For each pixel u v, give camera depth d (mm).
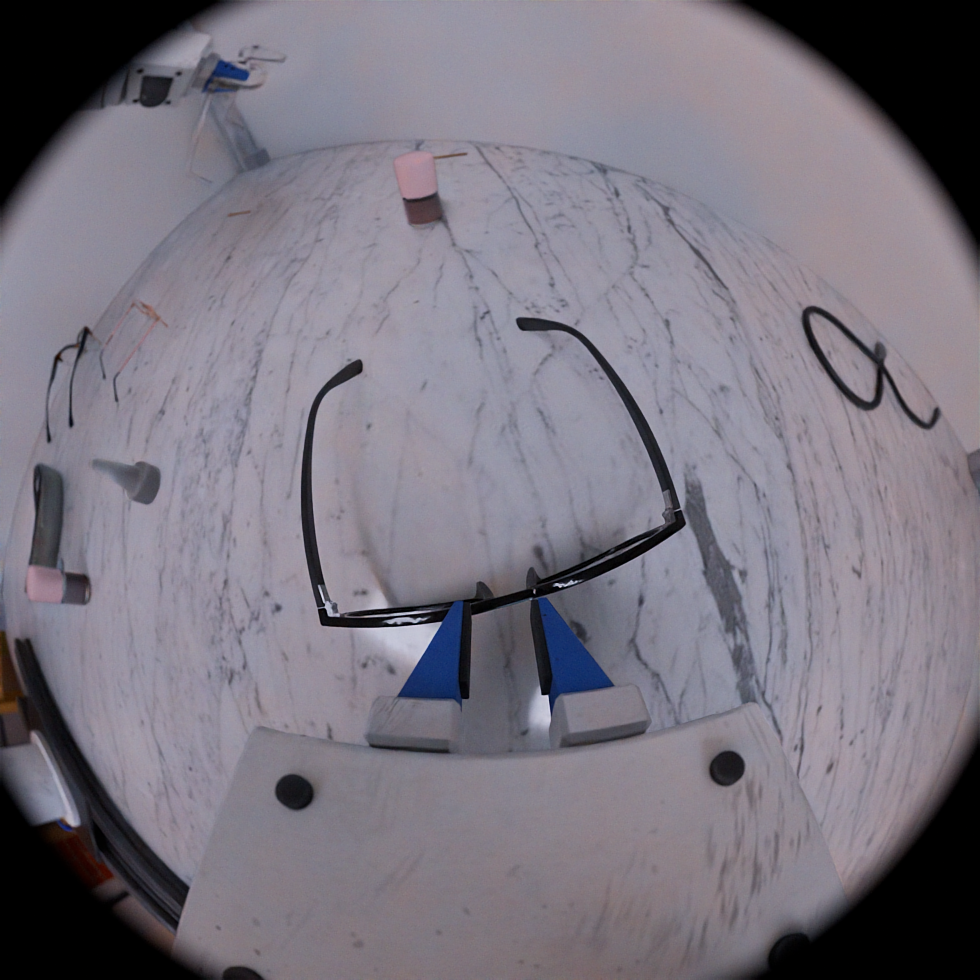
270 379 191
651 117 172
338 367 188
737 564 146
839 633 126
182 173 258
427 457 170
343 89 216
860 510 145
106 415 207
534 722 135
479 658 144
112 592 159
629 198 234
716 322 187
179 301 238
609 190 238
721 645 136
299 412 182
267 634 150
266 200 285
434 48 151
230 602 155
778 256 216
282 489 170
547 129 240
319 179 283
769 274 206
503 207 228
